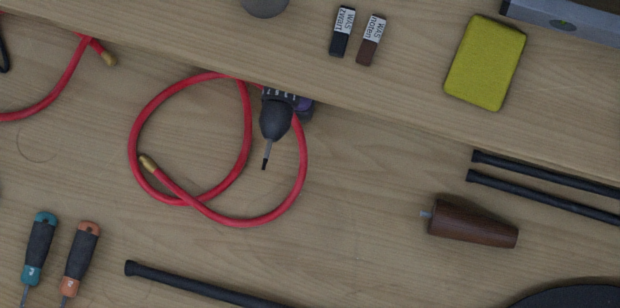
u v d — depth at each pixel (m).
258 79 2.047
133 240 2.428
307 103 2.406
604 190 2.433
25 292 2.397
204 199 2.430
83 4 2.063
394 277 2.419
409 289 2.415
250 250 2.426
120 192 2.443
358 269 2.421
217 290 2.390
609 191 2.433
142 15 2.061
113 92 2.474
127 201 2.440
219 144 2.459
